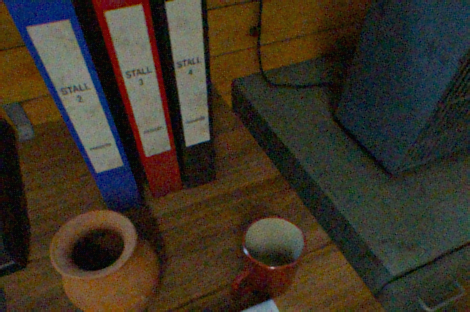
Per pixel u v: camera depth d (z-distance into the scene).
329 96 0.713
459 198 0.563
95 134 0.398
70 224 0.360
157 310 0.436
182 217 0.519
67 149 0.597
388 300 0.525
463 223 0.535
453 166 0.604
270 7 0.657
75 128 0.381
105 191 0.475
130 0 0.310
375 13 0.479
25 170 0.568
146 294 0.384
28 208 0.523
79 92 0.351
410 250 0.505
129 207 0.522
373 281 0.532
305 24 0.720
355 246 0.541
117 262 0.337
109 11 0.309
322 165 0.600
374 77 0.523
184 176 0.538
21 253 0.465
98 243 0.430
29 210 0.521
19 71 0.557
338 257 0.484
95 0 0.298
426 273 0.514
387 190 0.570
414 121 0.487
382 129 0.548
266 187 0.556
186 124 0.444
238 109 0.767
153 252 0.401
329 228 0.595
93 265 0.442
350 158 0.611
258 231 0.421
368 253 0.516
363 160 0.609
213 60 0.693
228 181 0.562
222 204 0.534
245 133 0.629
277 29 0.700
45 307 0.436
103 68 0.467
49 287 0.451
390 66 0.489
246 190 0.551
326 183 0.577
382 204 0.553
